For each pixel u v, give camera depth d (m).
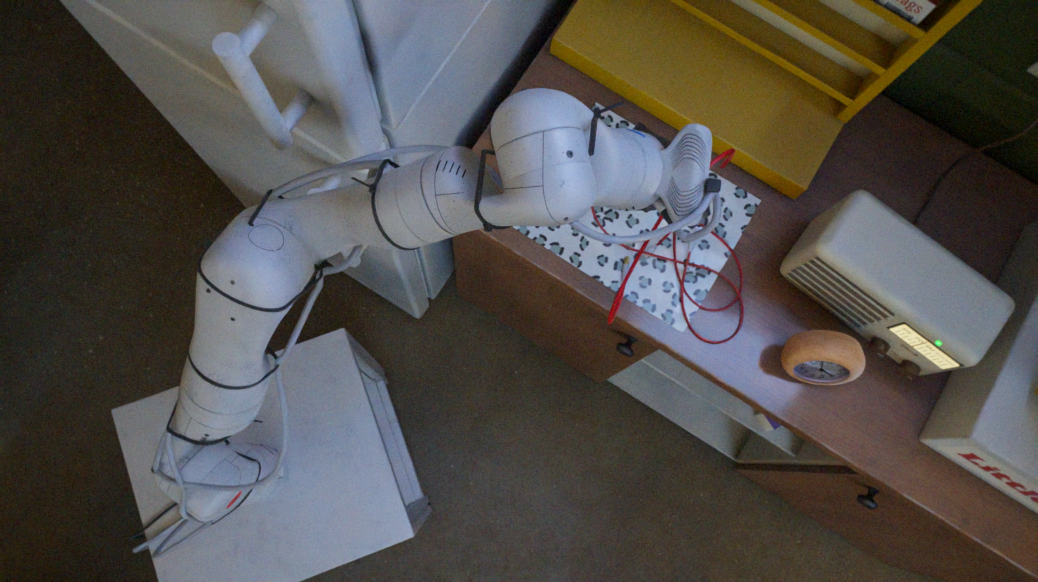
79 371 2.002
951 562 1.495
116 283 2.052
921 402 1.220
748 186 1.278
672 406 1.953
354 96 0.811
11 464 1.948
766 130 1.246
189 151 2.135
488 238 1.252
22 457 1.952
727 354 1.220
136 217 2.091
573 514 1.992
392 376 2.040
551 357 2.071
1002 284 1.241
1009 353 1.110
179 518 1.309
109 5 0.967
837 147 1.300
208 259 0.722
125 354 2.016
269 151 1.199
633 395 1.955
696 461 2.035
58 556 1.910
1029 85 1.144
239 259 0.710
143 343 2.024
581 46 1.259
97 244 2.070
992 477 1.163
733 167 1.284
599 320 1.402
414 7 0.820
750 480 2.032
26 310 2.026
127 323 2.033
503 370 2.058
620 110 1.294
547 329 1.738
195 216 2.099
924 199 1.289
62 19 2.194
